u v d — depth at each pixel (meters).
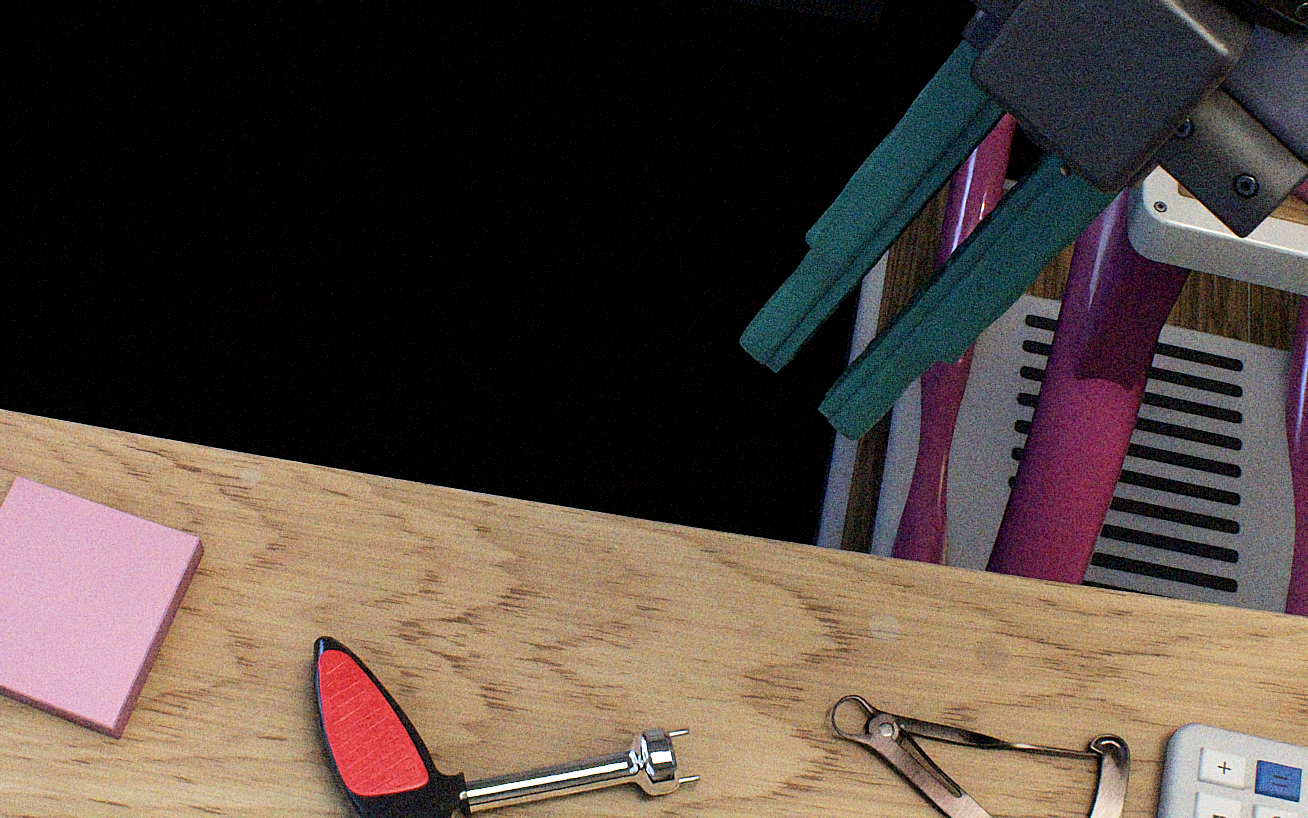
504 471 1.705
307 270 1.825
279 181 1.889
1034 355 1.482
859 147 1.958
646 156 1.934
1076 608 0.597
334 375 1.755
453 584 0.591
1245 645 0.591
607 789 0.553
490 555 0.598
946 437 1.429
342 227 1.859
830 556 0.604
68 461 0.608
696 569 0.599
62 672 0.552
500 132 1.942
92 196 1.867
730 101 1.986
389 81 1.977
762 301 1.833
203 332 1.775
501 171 1.911
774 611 0.591
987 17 0.299
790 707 0.572
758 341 0.369
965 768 0.563
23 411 1.711
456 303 1.811
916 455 1.421
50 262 1.815
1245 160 0.279
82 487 0.603
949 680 0.580
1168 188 0.638
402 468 1.700
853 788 0.557
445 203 1.883
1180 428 1.447
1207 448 1.439
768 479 1.715
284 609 0.582
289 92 1.962
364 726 0.538
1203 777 0.547
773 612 0.591
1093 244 0.738
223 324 1.782
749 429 1.746
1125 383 0.744
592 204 1.892
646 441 1.732
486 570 0.594
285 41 2.006
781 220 1.894
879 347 0.354
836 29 2.046
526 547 0.600
